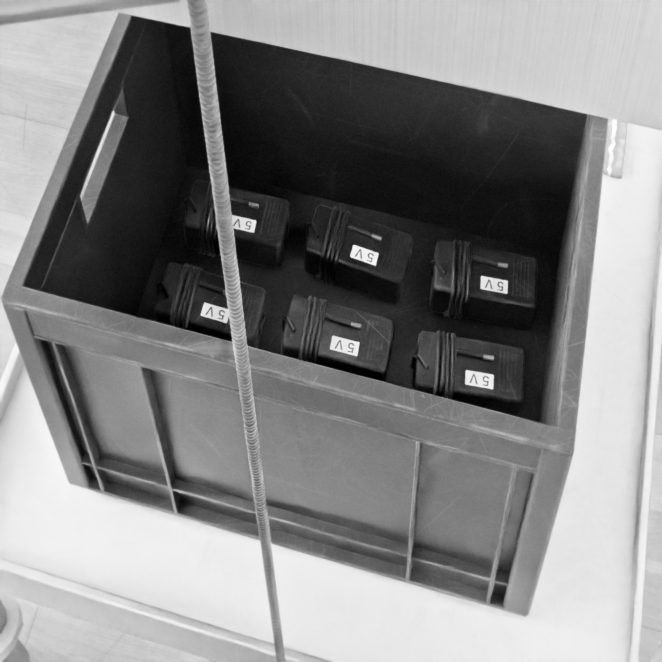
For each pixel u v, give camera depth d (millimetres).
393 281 946
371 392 684
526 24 355
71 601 860
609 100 368
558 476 683
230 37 916
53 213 760
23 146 1402
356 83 914
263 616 848
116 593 859
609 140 1065
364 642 837
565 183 927
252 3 381
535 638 836
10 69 1468
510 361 903
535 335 951
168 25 926
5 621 969
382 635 839
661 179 1047
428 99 904
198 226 969
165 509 879
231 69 942
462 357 902
